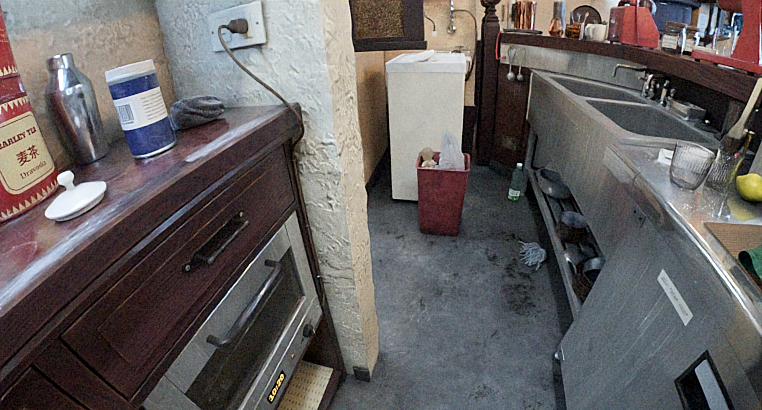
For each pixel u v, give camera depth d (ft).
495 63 6.276
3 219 0.701
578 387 2.084
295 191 1.837
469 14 6.245
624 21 3.867
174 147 1.179
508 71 6.020
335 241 2.080
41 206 0.792
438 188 4.831
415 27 4.402
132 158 1.122
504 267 4.464
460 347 3.361
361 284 2.432
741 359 0.631
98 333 0.663
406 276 4.534
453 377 3.024
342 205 1.911
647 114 3.029
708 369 0.817
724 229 1.047
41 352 0.459
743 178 1.219
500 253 4.753
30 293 0.438
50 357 0.509
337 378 2.867
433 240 5.228
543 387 2.711
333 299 2.460
